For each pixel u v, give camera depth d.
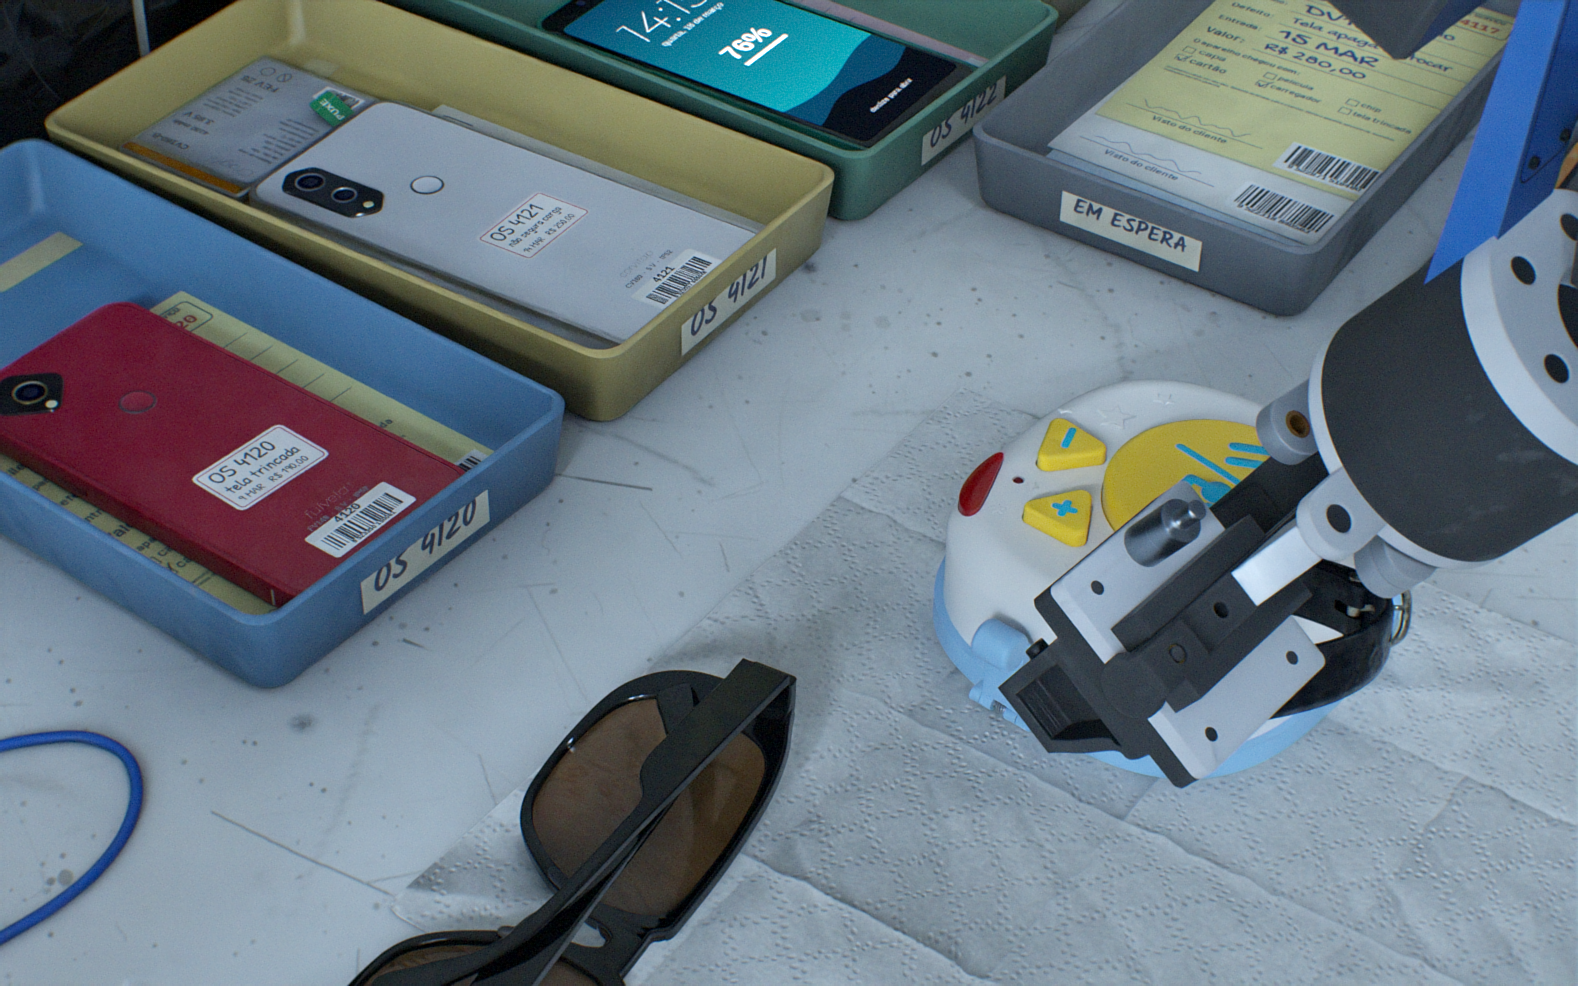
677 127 0.910
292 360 0.843
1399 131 0.954
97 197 0.883
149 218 0.871
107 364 0.826
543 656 0.749
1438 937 0.674
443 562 0.772
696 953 0.666
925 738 0.725
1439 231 0.916
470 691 0.738
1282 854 0.695
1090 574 0.526
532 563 0.779
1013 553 0.722
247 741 0.722
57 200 0.897
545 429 0.782
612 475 0.810
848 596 0.769
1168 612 0.520
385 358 0.828
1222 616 0.526
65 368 0.824
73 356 0.829
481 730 0.727
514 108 0.947
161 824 0.698
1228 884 0.687
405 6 0.983
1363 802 0.710
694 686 0.705
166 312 0.861
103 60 0.932
